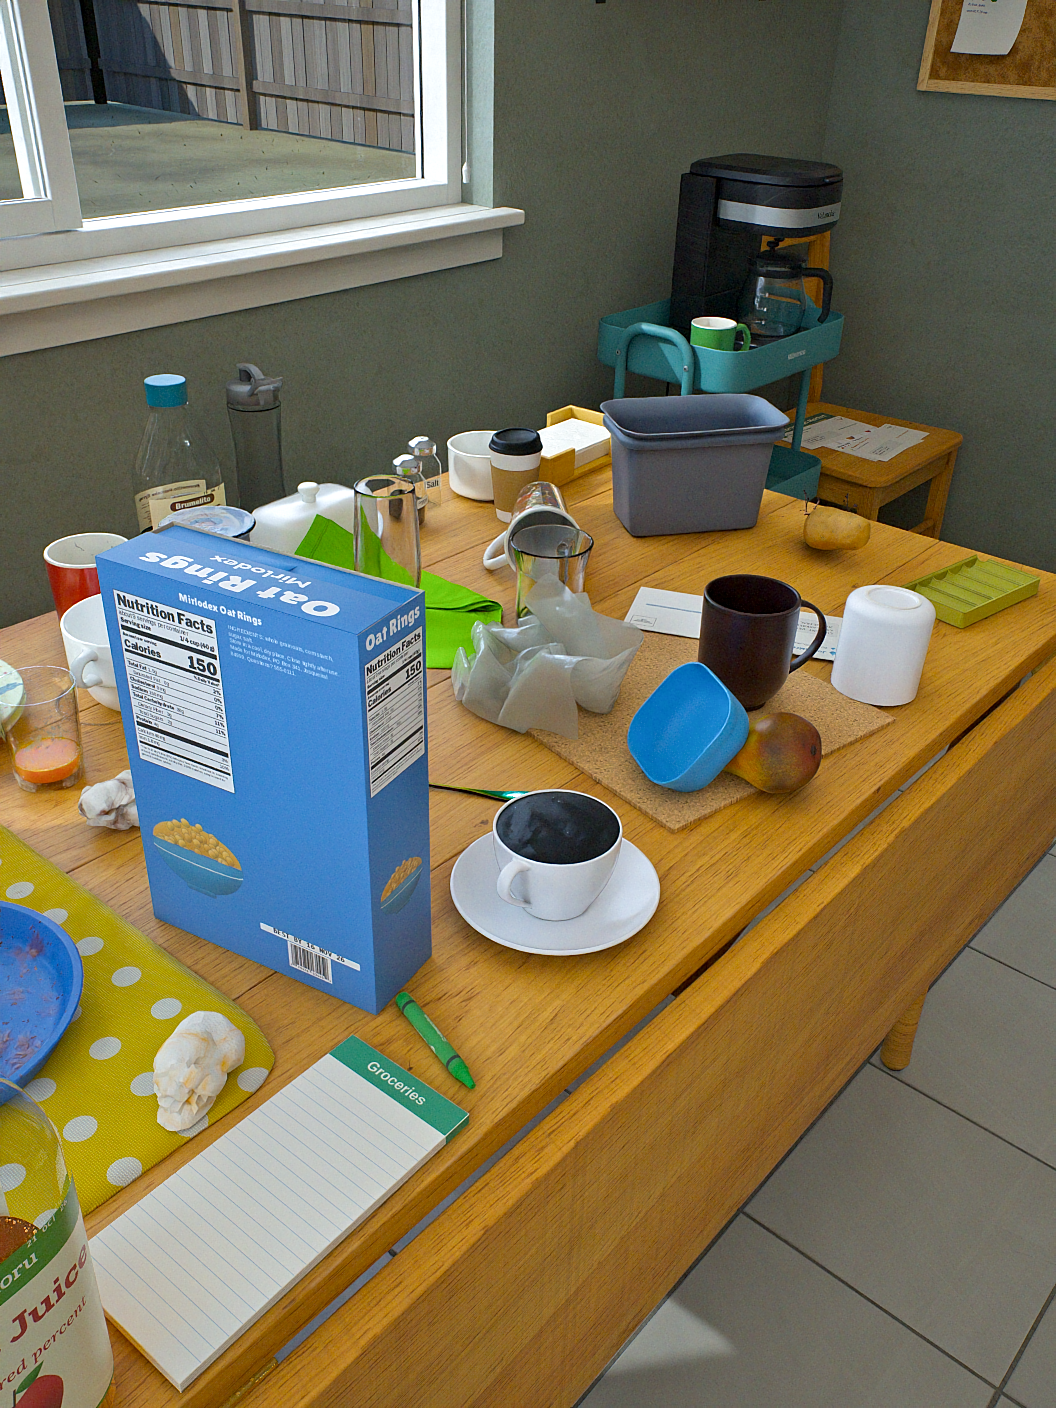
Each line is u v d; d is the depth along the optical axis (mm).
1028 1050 1837
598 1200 843
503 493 1533
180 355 1793
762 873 969
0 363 1600
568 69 2183
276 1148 726
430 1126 742
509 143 2137
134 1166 719
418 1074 786
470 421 2308
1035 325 2733
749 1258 1530
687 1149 942
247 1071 781
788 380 3160
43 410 1665
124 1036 805
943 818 1156
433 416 2229
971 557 1457
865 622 1160
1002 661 1279
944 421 2945
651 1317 1463
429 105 2122
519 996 847
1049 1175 1649
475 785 1062
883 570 1465
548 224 2282
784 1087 1075
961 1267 1530
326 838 772
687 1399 1381
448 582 1370
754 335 2387
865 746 1132
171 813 840
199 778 808
